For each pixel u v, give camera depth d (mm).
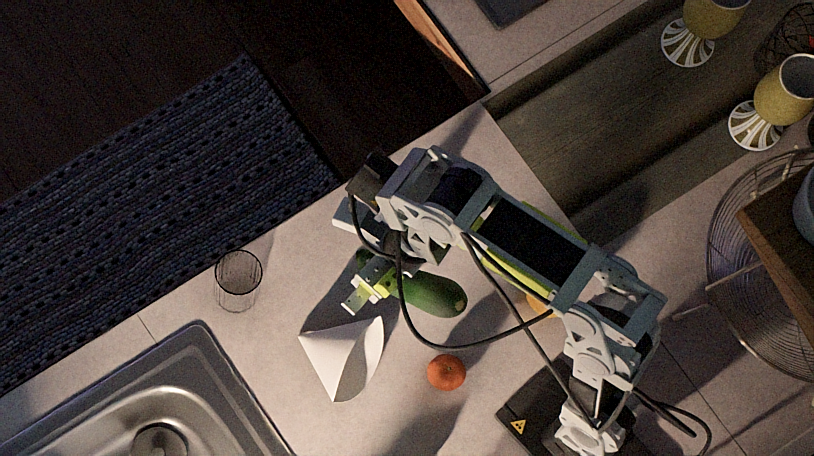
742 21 1907
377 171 1453
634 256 1841
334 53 2811
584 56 1897
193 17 2871
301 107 2788
